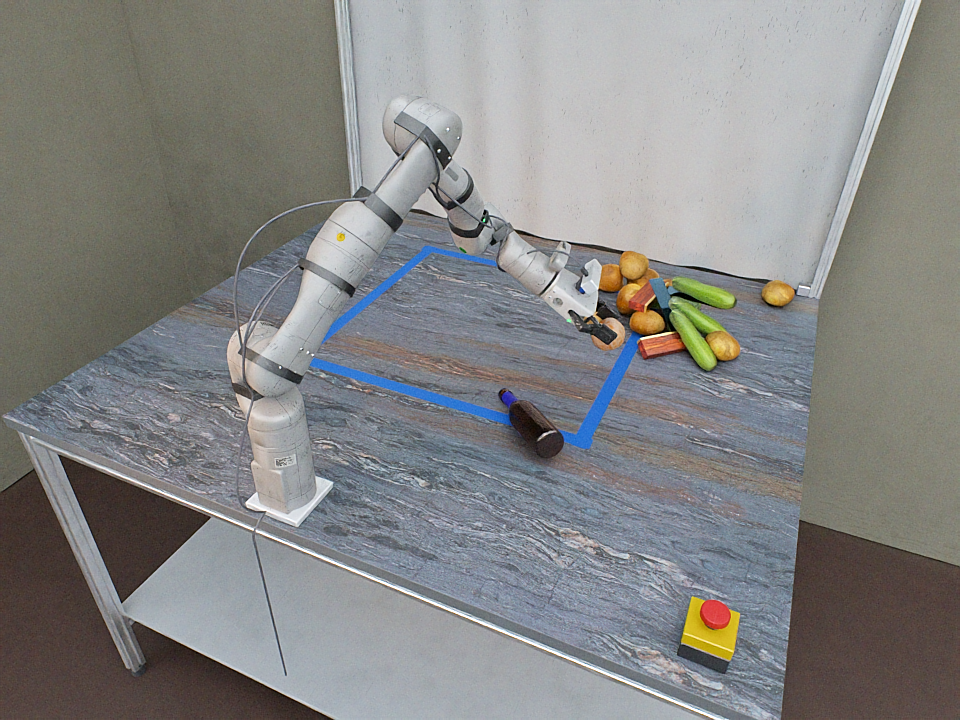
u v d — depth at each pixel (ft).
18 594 6.923
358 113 7.243
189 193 9.073
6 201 7.279
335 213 3.375
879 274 6.244
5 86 6.993
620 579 3.591
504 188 7.017
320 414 4.651
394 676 5.461
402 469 4.231
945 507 7.159
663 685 3.148
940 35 5.204
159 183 9.074
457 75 6.628
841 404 7.026
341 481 4.134
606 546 3.770
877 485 7.335
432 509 3.965
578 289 4.492
